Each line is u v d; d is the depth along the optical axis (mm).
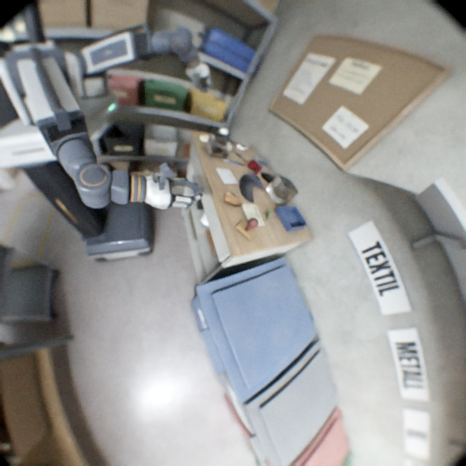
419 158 184
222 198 458
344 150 391
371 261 381
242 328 390
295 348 421
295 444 201
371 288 382
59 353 407
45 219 688
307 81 393
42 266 498
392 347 273
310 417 276
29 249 529
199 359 859
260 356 361
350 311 457
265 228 479
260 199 559
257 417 251
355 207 418
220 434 549
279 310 477
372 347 346
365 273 405
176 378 715
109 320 713
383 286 339
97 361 531
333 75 289
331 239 532
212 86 826
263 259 727
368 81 203
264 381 328
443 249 165
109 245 770
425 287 210
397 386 205
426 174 179
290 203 675
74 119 108
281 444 197
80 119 116
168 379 688
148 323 842
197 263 1146
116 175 174
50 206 749
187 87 774
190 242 1210
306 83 402
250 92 760
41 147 128
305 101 450
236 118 995
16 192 527
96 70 167
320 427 262
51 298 532
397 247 296
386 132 238
